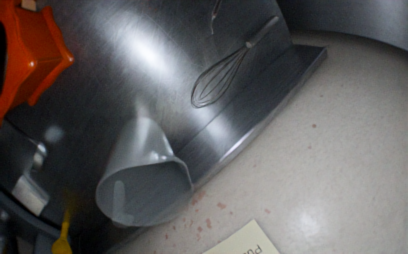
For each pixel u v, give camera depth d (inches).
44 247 6.95
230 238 6.41
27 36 2.13
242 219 6.94
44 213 8.74
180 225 8.88
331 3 6.54
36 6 2.49
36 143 6.42
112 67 7.44
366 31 5.39
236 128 9.89
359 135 5.08
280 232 5.37
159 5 6.66
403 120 2.94
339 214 4.07
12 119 4.61
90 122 8.27
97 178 10.28
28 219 6.61
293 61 10.20
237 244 5.99
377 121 4.44
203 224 8.04
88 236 12.96
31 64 2.33
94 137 8.83
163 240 8.75
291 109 9.10
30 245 8.48
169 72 9.10
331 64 8.56
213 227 7.56
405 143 2.57
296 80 8.90
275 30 10.32
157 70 8.73
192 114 11.26
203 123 12.04
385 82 4.47
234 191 8.30
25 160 6.24
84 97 7.40
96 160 9.61
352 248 2.69
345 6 5.52
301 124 8.01
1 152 4.30
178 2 6.95
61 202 9.44
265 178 7.62
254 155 8.97
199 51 9.15
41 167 5.81
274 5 9.02
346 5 5.35
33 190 7.03
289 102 9.53
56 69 5.29
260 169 8.14
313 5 8.41
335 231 3.75
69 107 7.13
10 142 4.89
